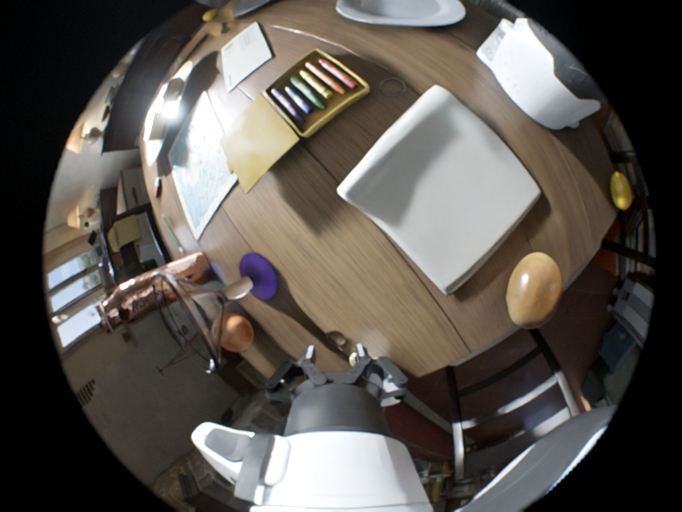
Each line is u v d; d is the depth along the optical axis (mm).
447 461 1447
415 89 151
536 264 134
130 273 342
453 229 193
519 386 1009
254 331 355
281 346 343
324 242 245
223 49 157
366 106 175
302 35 138
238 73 182
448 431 1440
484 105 131
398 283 236
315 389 115
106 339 735
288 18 117
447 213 189
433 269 212
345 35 131
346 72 157
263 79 184
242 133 205
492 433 1321
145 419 601
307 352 228
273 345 351
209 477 392
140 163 1379
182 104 232
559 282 112
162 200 344
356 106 177
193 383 1475
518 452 155
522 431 1148
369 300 254
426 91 148
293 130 206
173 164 290
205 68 184
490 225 177
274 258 276
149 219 464
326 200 227
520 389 1014
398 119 169
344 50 144
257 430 1050
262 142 203
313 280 269
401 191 197
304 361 195
